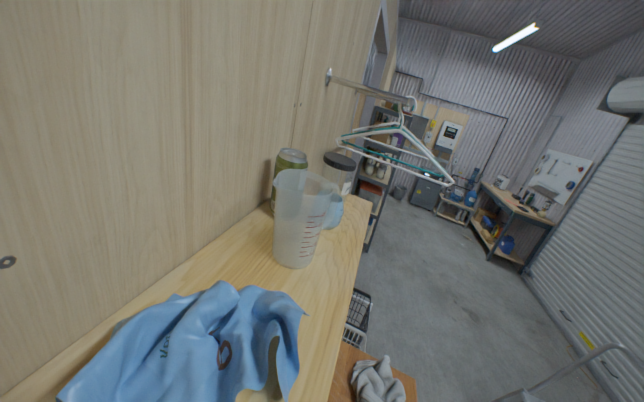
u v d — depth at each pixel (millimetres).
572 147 3544
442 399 1754
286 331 249
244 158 385
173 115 237
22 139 143
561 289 2992
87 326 215
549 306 3081
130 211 223
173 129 242
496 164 4740
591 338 2494
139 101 202
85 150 175
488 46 4219
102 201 196
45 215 164
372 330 2114
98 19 161
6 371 168
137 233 237
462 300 2825
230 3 265
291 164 410
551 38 3715
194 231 319
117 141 194
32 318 174
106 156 190
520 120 4397
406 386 827
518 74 4206
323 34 557
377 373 784
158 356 191
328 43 608
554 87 4119
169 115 233
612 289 2428
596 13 3061
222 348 223
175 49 219
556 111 4118
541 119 4309
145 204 236
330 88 744
